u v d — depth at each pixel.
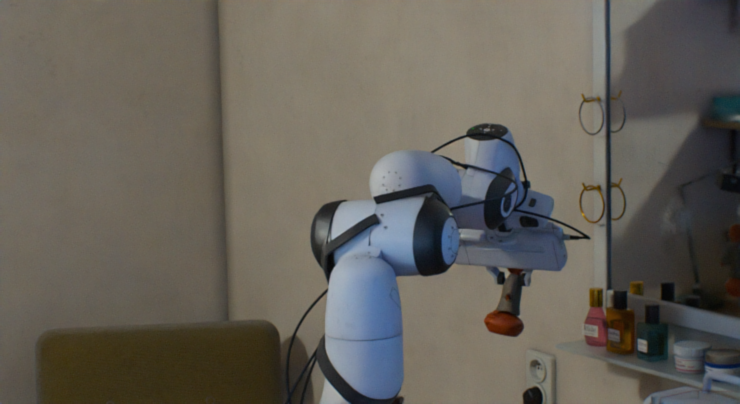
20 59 4.534
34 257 4.607
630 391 3.683
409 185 2.924
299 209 4.586
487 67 3.943
